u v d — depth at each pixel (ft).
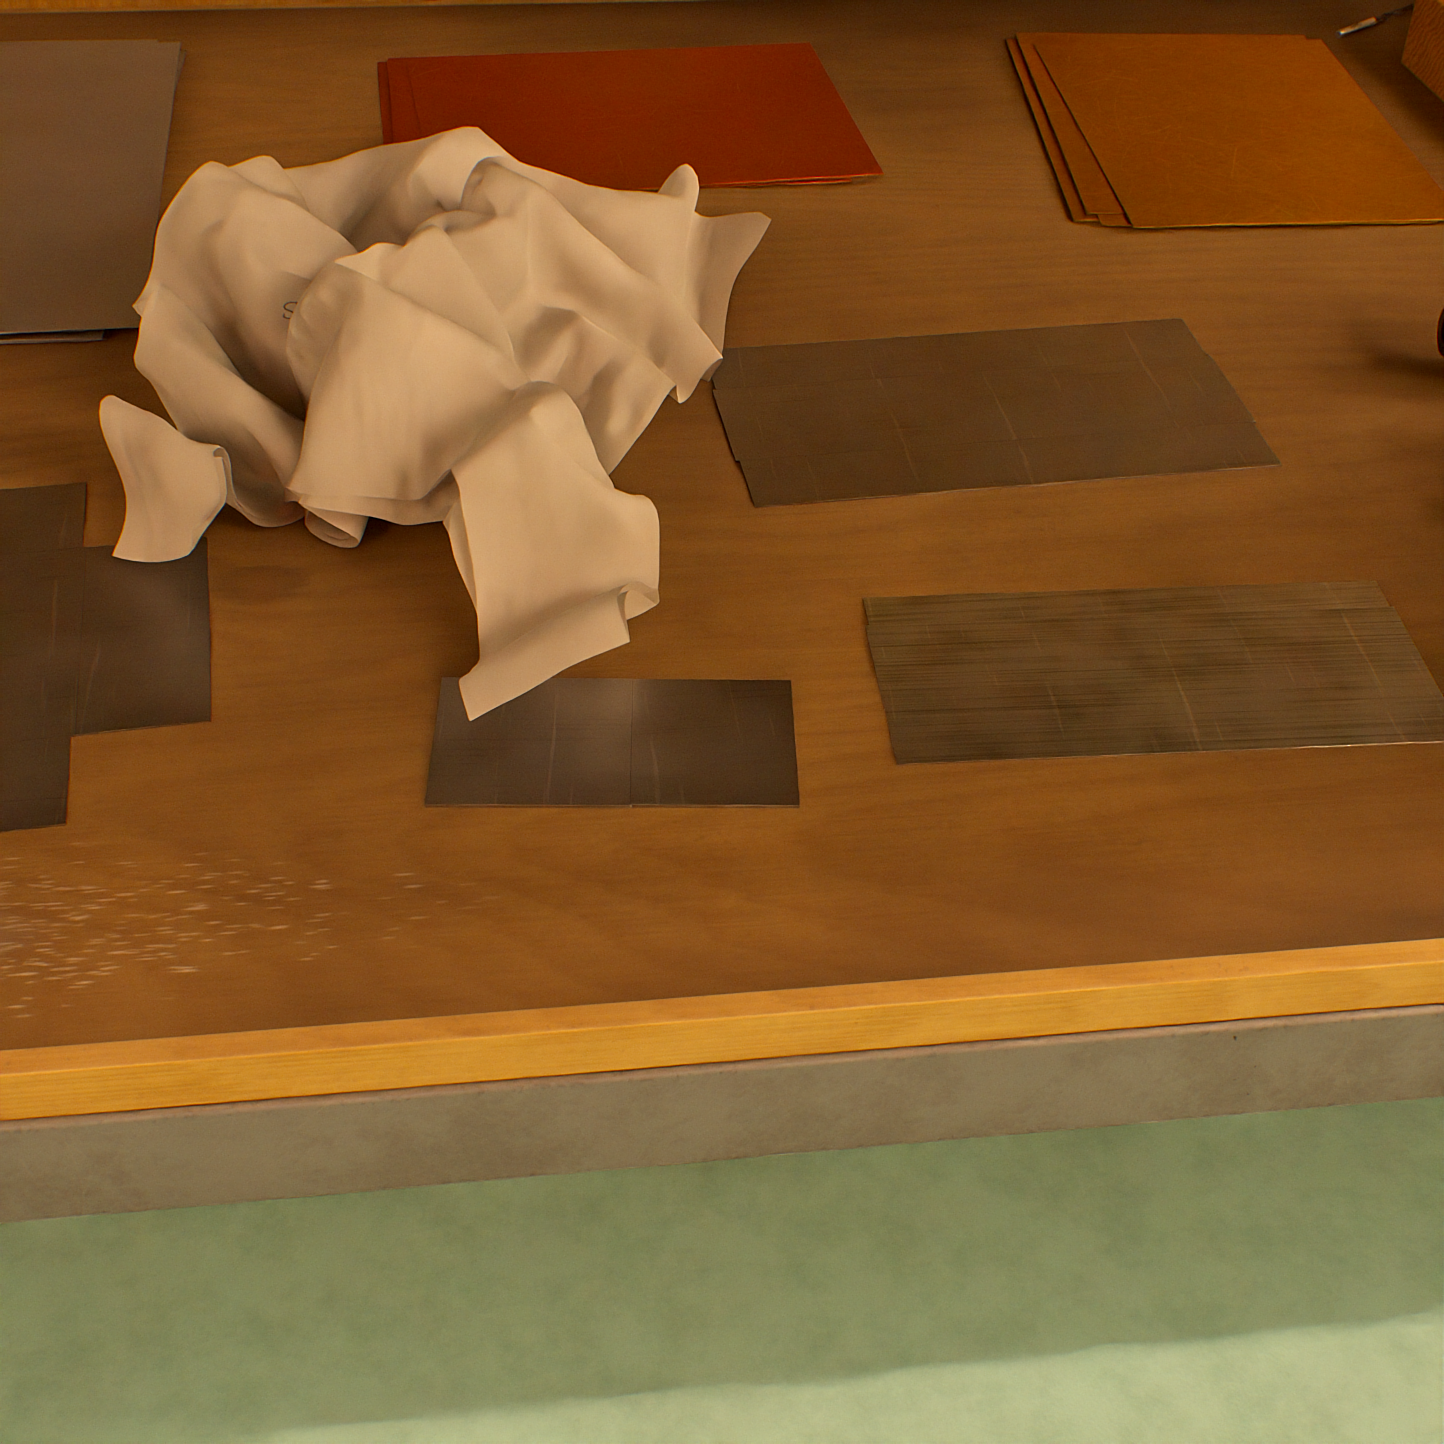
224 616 2.260
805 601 2.316
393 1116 1.859
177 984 1.851
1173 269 2.938
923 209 3.053
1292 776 2.118
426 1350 2.328
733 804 2.052
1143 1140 2.587
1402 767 2.134
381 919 1.922
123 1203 1.884
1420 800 2.094
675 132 3.194
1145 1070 1.960
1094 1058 1.939
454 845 2.000
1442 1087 2.038
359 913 1.927
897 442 2.565
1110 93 3.351
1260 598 2.344
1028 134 3.261
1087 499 2.489
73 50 3.328
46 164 3.017
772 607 2.305
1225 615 2.318
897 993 1.874
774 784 2.076
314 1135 1.861
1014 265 2.931
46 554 2.331
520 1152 1.913
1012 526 2.441
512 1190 2.498
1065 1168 2.551
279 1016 1.827
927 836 2.032
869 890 1.971
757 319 2.791
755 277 2.879
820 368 2.693
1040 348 2.751
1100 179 3.119
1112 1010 1.909
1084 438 2.586
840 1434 2.266
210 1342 2.327
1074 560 2.393
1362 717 2.189
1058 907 1.962
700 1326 2.364
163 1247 2.420
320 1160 1.883
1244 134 3.250
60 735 2.099
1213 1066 1.970
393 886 1.955
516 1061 1.844
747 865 1.993
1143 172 3.135
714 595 2.319
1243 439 2.597
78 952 1.878
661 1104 1.897
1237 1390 2.324
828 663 2.233
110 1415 2.254
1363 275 2.943
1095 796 2.085
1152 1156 2.569
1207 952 1.924
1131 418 2.626
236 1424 2.251
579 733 2.126
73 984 1.847
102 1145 1.831
